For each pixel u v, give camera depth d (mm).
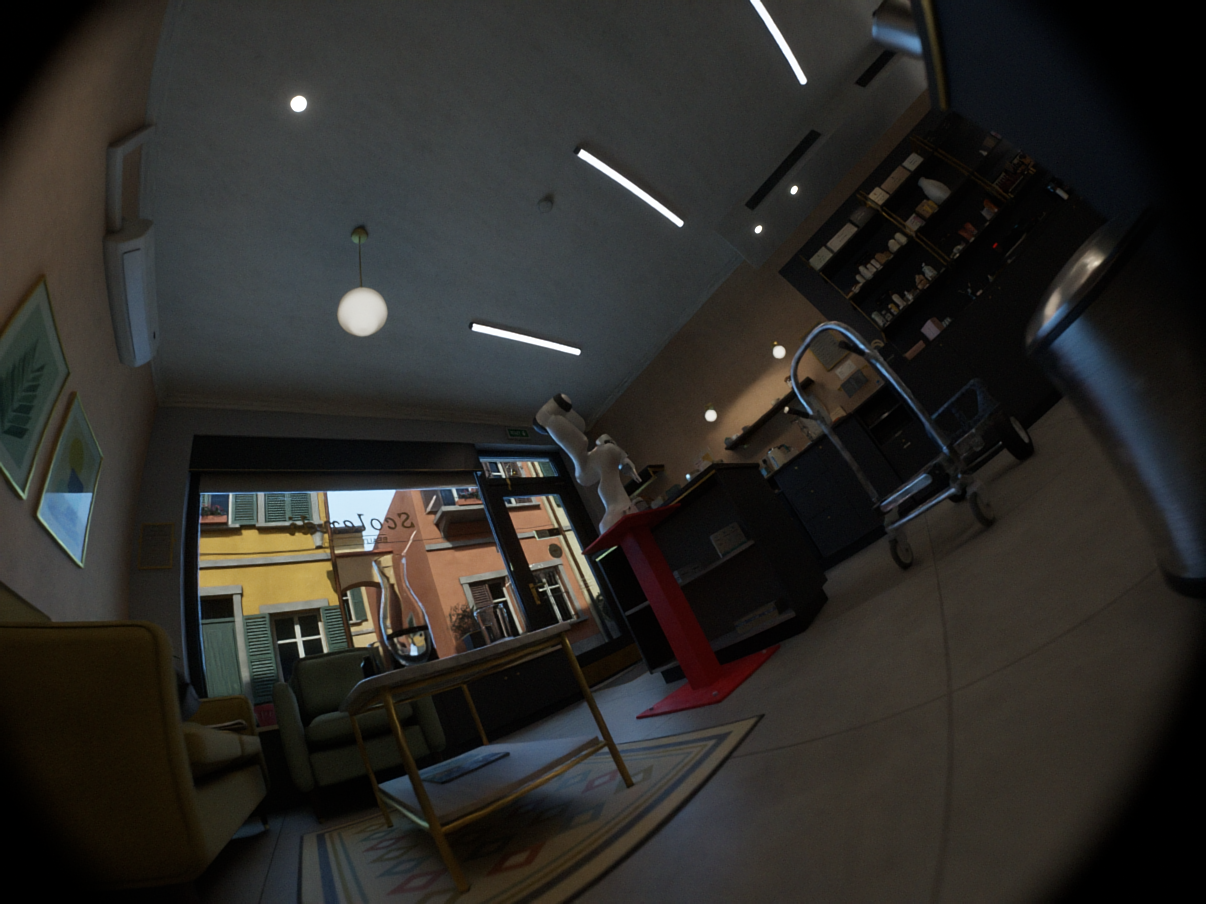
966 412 1867
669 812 498
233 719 1064
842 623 1089
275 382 2617
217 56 847
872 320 2671
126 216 1022
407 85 1455
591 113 1972
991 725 243
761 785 457
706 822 424
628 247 3056
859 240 2568
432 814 470
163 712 351
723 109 2161
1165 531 128
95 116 491
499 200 2295
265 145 1347
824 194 2831
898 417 2550
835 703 590
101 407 1155
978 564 685
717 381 3843
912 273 2371
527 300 3138
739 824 380
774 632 1405
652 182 2577
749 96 2097
